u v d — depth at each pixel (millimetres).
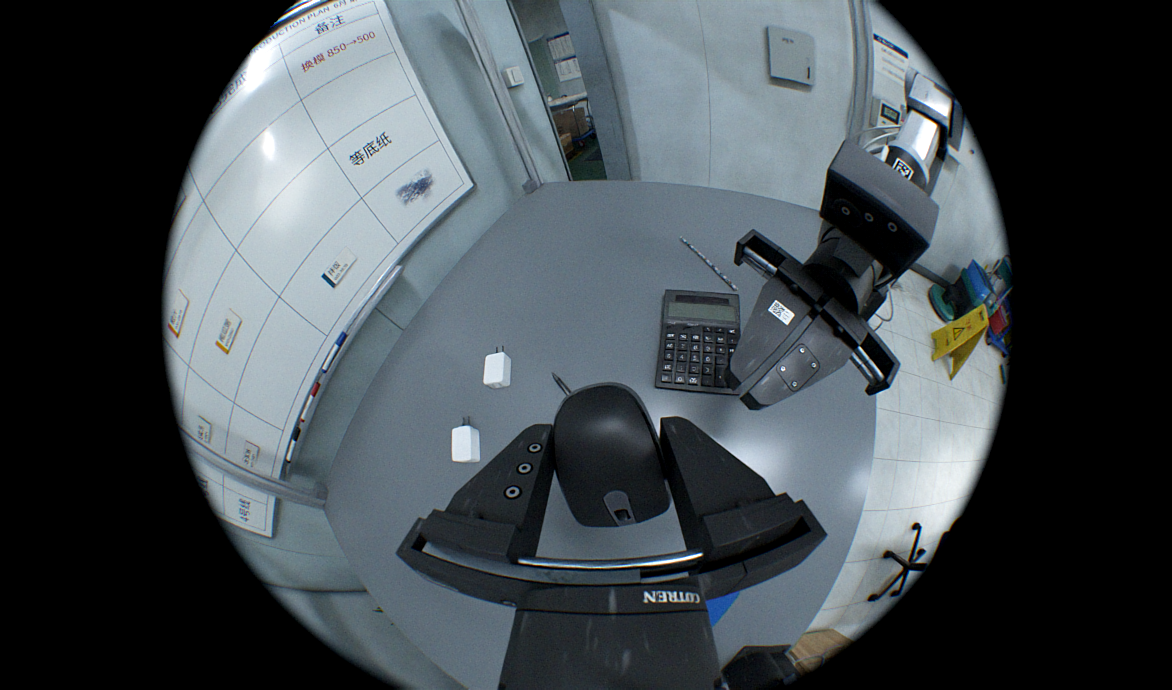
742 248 156
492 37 542
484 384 410
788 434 243
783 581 118
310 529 257
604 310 443
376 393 458
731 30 688
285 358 321
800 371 103
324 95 214
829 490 171
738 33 684
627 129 1685
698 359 332
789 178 1339
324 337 435
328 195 362
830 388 251
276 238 259
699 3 604
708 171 1682
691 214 549
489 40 542
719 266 438
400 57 331
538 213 717
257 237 205
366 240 505
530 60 740
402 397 433
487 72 495
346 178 392
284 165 213
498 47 591
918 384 582
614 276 485
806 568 115
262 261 233
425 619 132
